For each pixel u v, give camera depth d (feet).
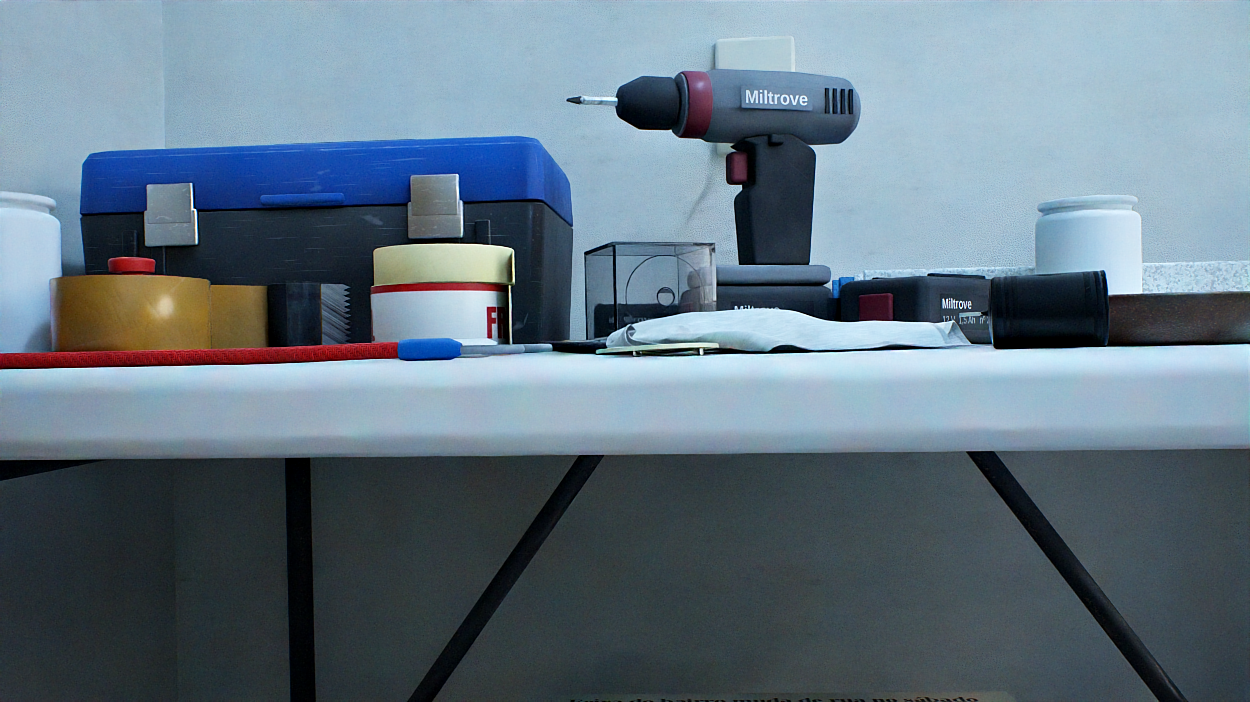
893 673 3.331
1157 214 3.234
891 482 3.325
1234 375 1.289
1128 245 2.403
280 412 1.414
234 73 3.534
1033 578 3.284
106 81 3.225
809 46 3.337
